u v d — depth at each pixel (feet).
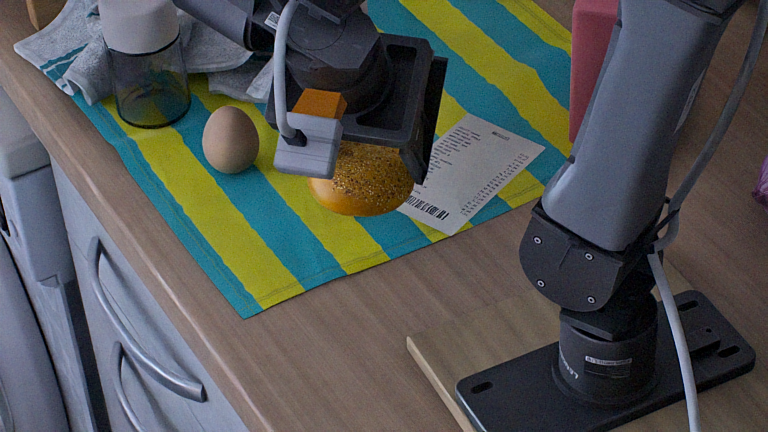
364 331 3.892
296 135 3.459
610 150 3.159
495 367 3.690
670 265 3.947
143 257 4.115
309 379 3.789
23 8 4.905
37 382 5.728
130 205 4.249
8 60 4.721
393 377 3.783
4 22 4.857
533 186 4.233
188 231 4.164
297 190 4.260
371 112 3.756
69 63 4.672
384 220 4.163
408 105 3.732
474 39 4.696
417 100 3.731
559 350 3.635
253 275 4.040
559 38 4.679
